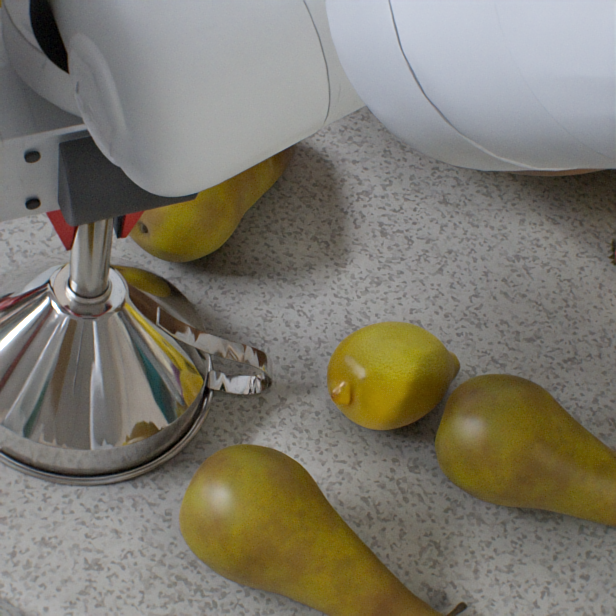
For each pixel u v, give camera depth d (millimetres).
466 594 815
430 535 833
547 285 946
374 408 834
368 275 931
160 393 820
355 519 832
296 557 761
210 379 866
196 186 521
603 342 926
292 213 952
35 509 810
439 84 365
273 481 764
